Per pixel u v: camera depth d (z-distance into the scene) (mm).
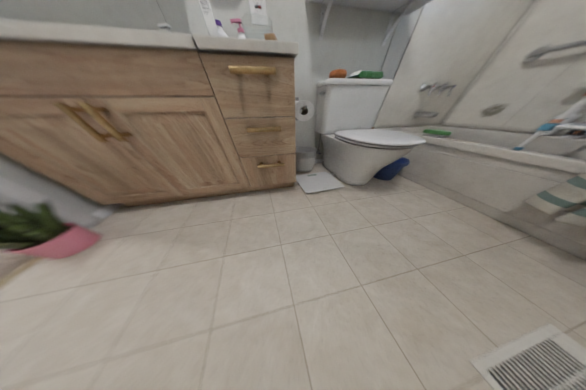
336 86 752
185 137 534
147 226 664
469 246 547
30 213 496
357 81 749
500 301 394
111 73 374
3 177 472
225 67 414
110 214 744
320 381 283
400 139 615
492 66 990
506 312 373
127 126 468
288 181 844
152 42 341
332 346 324
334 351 317
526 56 861
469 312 374
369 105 875
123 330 352
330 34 723
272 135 604
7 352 323
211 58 394
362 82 759
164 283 446
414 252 528
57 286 443
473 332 341
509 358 303
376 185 975
